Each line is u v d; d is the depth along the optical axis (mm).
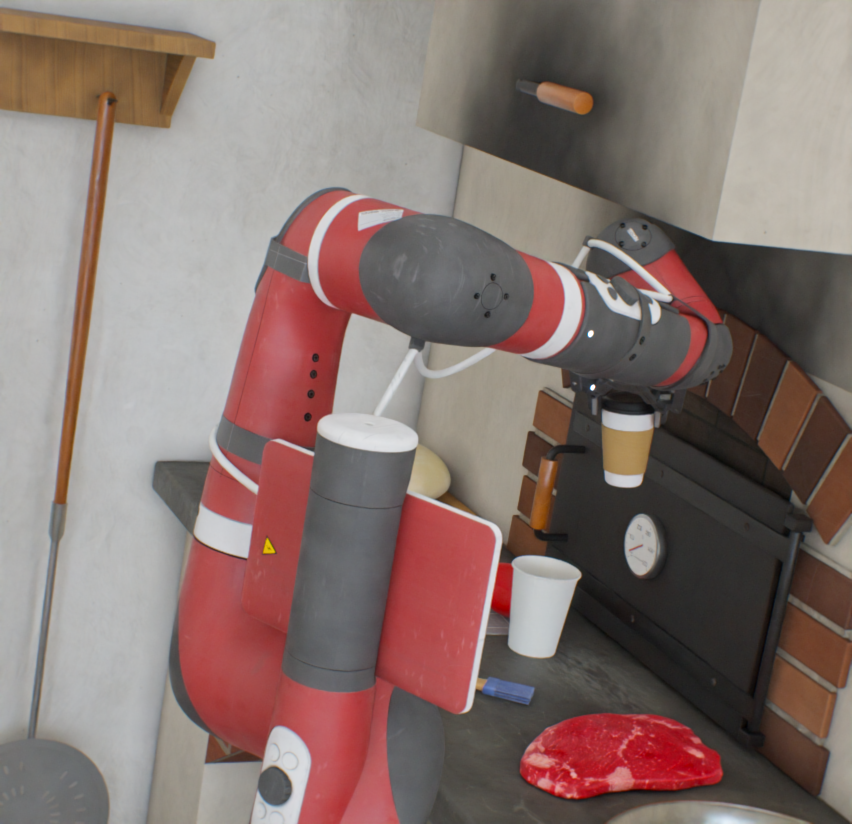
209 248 2907
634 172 2003
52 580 2861
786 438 2180
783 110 1851
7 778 2922
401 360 3097
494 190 2920
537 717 2202
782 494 2202
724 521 2254
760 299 2259
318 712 1519
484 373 2921
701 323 1827
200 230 2893
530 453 2747
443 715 2162
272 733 1547
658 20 1974
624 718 2199
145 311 2896
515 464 2813
